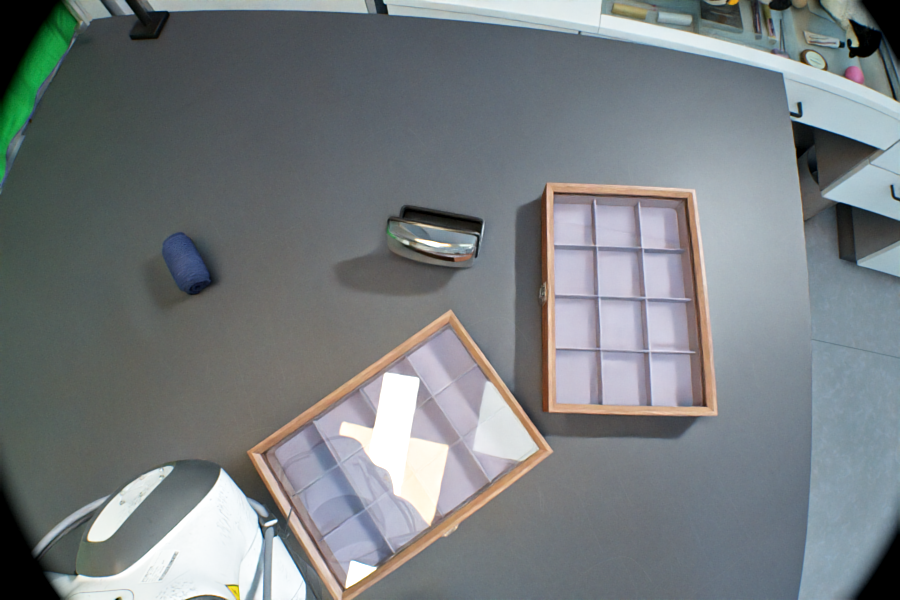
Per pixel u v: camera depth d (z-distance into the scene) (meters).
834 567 1.149
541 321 0.540
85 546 0.218
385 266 0.563
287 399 0.522
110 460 0.505
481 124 0.615
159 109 0.641
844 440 1.252
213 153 0.615
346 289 0.556
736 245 0.561
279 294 0.557
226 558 0.241
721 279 0.549
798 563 0.455
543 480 0.492
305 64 0.652
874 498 1.196
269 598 0.249
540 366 0.526
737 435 0.498
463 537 0.478
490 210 0.580
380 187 0.593
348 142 0.613
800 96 0.765
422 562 0.472
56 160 0.625
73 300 0.561
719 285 0.547
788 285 0.545
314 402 0.520
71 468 0.501
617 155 0.598
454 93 0.630
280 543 0.312
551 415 0.511
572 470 0.494
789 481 0.482
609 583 0.461
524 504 0.486
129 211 0.595
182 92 0.648
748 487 0.482
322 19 0.677
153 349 0.541
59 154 0.628
